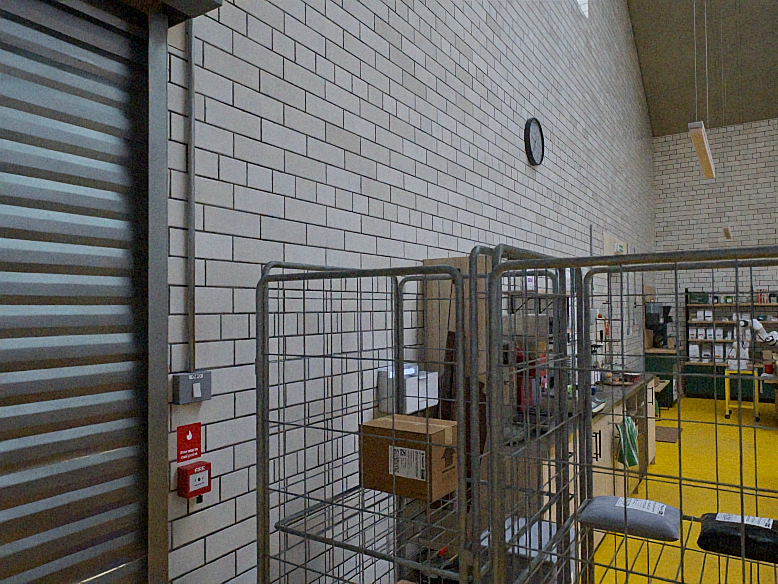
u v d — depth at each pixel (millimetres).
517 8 4299
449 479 1957
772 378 991
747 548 1423
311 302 2211
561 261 1189
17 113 1308
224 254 1849
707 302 9740
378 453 1986
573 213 5559
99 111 1470
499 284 1296
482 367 2777
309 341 2197
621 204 7682
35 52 1353
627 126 8192
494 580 1260
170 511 1659
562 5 5373
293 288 2126
